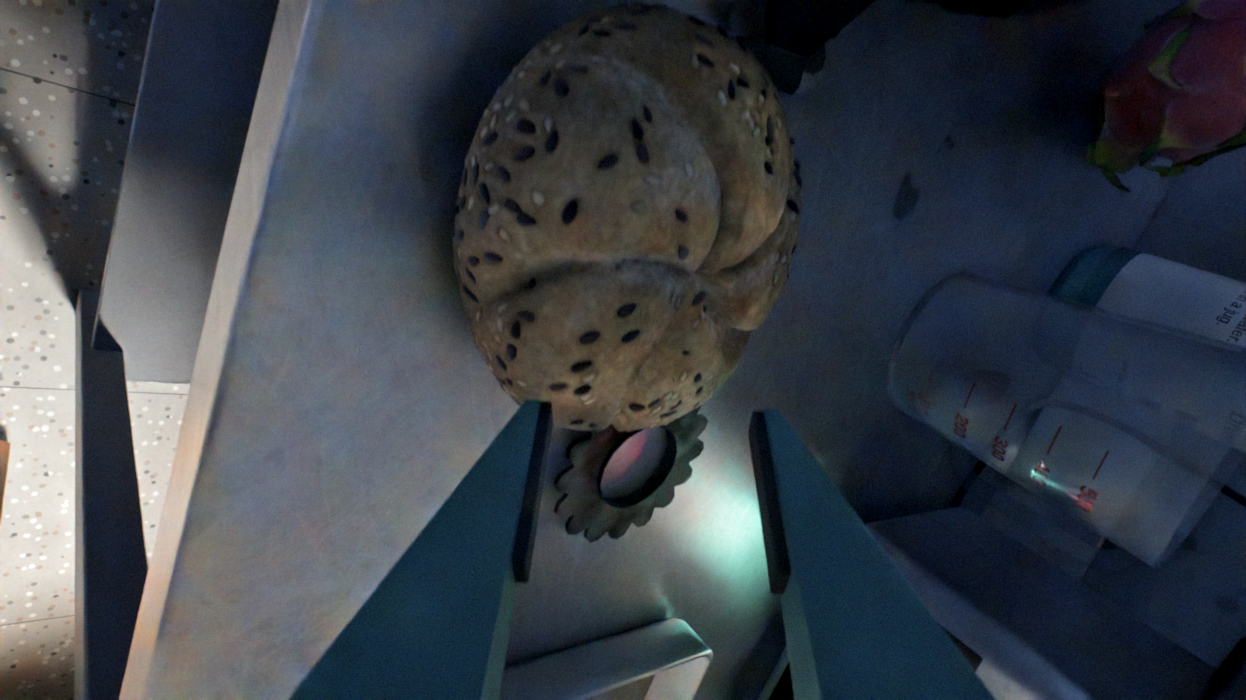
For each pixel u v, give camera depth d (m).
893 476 0.409
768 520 0.101
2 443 0.859
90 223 0.840
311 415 0.166
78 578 0.491
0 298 0.819
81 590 0.469
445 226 0.166
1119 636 0.355
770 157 0.153
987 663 0.307
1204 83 0.296
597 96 0.131
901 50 0.241
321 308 0.156
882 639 0.083
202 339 0.167
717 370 0.171
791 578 0.094
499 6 0.151
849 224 0.268
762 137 0.150
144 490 1.018
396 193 0.155
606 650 0.279
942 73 0.262
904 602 0.087
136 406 0.962
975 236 0.338
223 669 0.182
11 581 0.961
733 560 0.331
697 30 0.143
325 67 0.136
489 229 0.138
